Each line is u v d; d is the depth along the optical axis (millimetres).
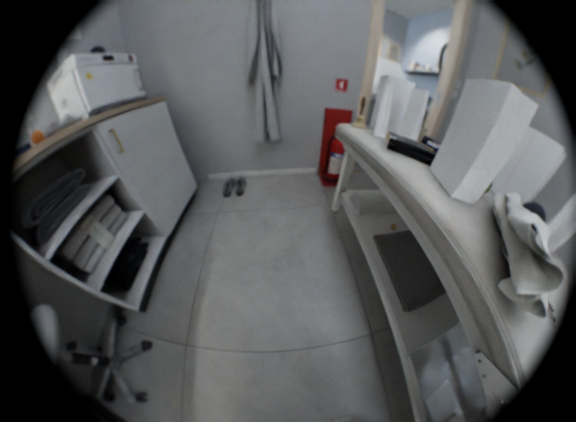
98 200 371
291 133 1169
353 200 835
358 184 1382
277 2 450
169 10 317
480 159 174
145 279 538
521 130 90
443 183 285
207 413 246
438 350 391
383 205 767
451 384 246
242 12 472
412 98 416
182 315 541
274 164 1367
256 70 728
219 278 713
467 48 467
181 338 461
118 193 480
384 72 1012
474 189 217
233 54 675
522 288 61
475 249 161
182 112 883
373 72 810
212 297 634
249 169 1371
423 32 1075
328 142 1230
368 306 617
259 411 290
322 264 797
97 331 299
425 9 723
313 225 1003
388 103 454
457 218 214
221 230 953
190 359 402
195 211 1080
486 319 102
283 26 580
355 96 967
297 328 558
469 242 173
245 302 635
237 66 741
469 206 235
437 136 1207
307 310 619
